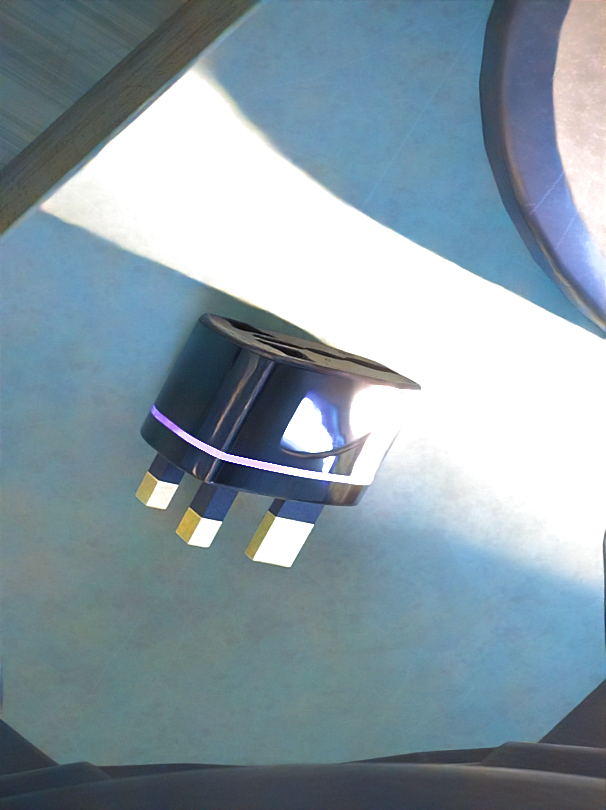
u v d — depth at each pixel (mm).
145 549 346
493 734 370
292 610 355
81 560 345
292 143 326
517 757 98
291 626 356
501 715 369
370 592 356
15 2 1023
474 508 353
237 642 355
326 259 334
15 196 729
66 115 988
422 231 335
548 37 308
